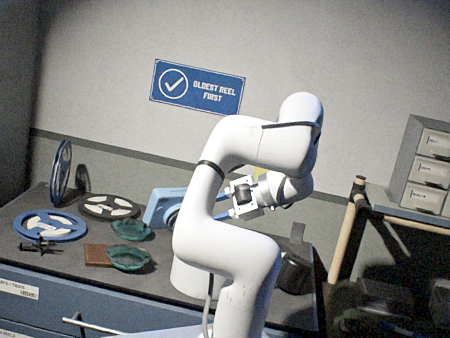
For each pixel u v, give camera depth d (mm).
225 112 1582
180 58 1556
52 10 1557
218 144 917
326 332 1371
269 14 1495
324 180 1609
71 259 1274
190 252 847
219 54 1540
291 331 1389
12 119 1526
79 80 1607
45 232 1352
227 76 1553
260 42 1519
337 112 1549
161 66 1566
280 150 913
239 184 1188
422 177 1369
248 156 933
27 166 1702
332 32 1490
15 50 1453
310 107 956
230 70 1550
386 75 1505
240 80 1552
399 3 1449
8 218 1405
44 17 1566
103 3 1536
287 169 926
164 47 1552
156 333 1046
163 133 1623
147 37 1549
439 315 1490
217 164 909
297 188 1144
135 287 1214
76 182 1699
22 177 1678
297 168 920
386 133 1550
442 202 1385
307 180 1147
